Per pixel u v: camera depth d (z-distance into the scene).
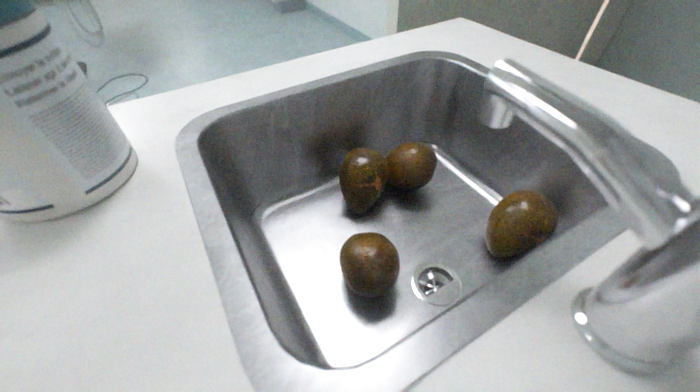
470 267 0.416
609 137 0.160
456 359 0.195
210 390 0.186
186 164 0.327
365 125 0.516
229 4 3.717
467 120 0.503
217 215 0.278
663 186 0.151
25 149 0.239
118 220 0.279
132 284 0.235
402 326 0.365
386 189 0.520
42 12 3.571
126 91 2.281
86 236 0.268
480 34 0.564
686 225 0.141
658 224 0.151
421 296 0.390
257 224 0.471
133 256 0.253
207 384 0.188
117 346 0.205
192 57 2.678
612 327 0.183
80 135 0.264
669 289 0.149
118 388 0.189
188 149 0.345
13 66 0.218
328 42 2.839
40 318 0.220
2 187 0.248
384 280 0.342
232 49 2.779
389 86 0.496
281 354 0.197
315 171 0.516
